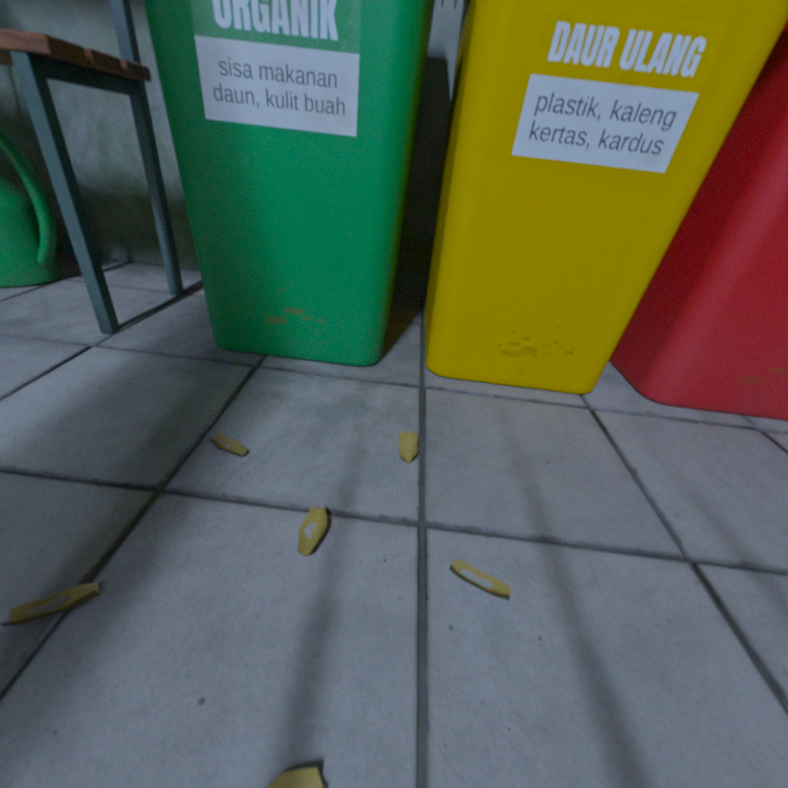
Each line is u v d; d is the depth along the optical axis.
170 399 0.480
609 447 0.487
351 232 0.486
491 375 0.584
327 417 0.482
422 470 0.425
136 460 0.388
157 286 0.809
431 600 0.296
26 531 0.311
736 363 0.541
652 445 0.500
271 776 0.206
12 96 0.776
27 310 0.652
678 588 0.327
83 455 0.387
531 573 0.325
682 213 0.450
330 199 0.466
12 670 0.234
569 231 0.464
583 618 0.297
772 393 0.562
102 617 0.263
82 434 0.412
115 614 0.266
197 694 0.233
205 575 0.295
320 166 0.448
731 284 0.485
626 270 0.484
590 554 0.347
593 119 0.402
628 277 0.489
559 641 0.280
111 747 0.209
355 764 0.213
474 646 0.272
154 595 0.279
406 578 0.310
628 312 0.517
